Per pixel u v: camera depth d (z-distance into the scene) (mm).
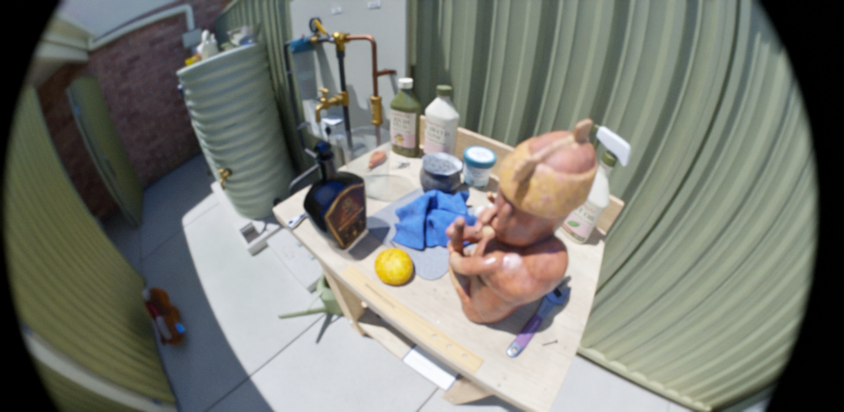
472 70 689
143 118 1700
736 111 185
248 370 926
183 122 2236
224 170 1343
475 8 548
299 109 1564
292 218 548
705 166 318
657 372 652
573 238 513
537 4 437
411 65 839
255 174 1439
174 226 1637
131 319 716
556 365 315
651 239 531
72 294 284
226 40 1892
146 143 1871
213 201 1903
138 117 1630
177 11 1313
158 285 1177
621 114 471
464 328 382
